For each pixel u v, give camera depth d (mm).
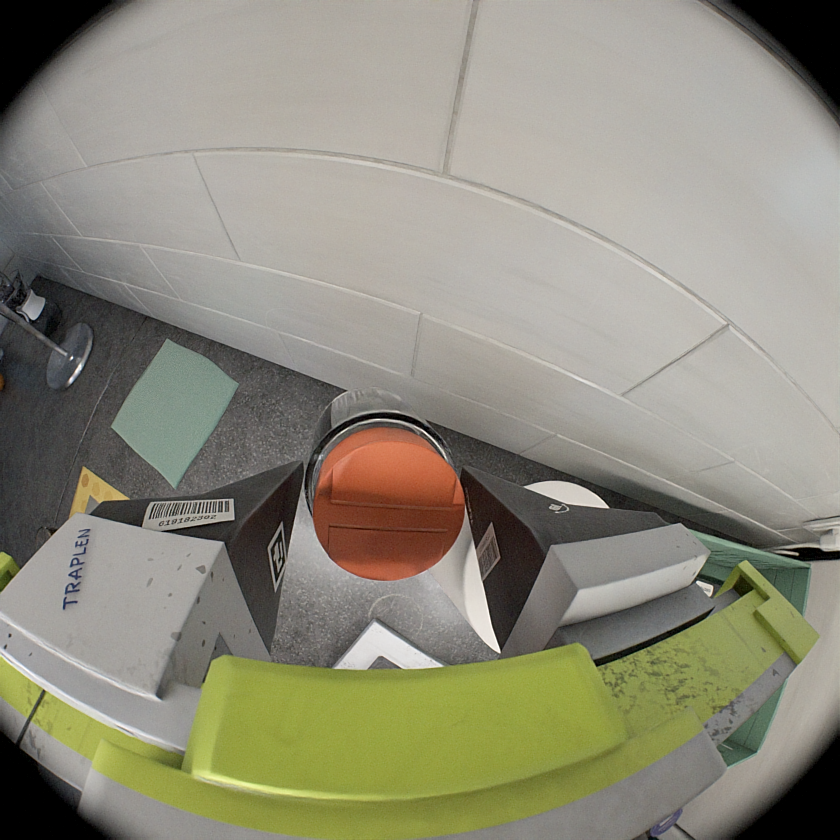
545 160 87
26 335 375
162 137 100
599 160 78
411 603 336
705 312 110
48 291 413
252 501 64
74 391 359
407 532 90
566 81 57
